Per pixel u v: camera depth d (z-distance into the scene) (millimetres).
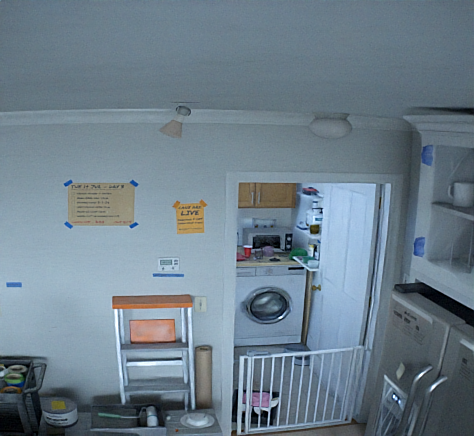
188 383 3305
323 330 4307
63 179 2869
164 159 2952
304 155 3097
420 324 1691
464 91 1040
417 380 1592
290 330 5175
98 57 723
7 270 2921
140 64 824
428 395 1509
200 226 3078
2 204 2831
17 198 2841
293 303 5012
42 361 3088
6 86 1122
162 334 3143
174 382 3285
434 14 387
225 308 3207
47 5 381
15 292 2959
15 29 470
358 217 3641
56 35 524
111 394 3226
